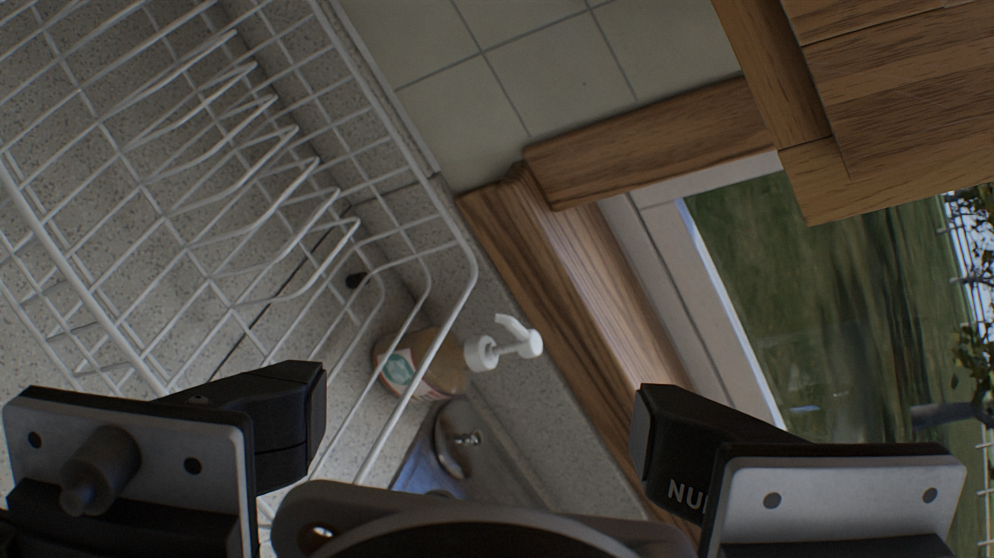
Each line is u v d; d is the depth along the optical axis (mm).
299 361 188
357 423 736
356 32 684
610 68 637
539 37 639
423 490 785
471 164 746
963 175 294
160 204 602
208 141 656
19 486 111
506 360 856
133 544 108
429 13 654
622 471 924
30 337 481
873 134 277
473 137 716
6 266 473
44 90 519
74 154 538
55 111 527
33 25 512
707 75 615
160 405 121
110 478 102
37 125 511
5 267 472
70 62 543
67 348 506
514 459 929
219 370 619
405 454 779
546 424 898
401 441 779
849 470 119
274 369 179
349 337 753
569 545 87
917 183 304
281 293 693
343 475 705
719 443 162
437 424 817
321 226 677
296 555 99
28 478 114
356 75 644
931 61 253
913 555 116
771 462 120
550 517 92
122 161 555
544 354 838
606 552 90
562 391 859
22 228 490
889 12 248
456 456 825
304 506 97
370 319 746
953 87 255
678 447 169
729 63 604
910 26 248
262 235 688
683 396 184
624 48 623
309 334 711
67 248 501
